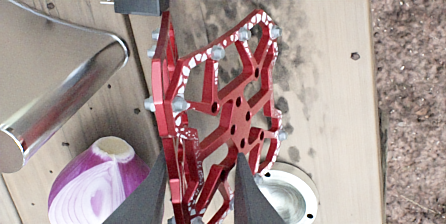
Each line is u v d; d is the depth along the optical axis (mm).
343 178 331
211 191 264
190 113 339
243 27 263
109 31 327
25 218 429
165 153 251
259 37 302
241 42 266
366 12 281
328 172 332
